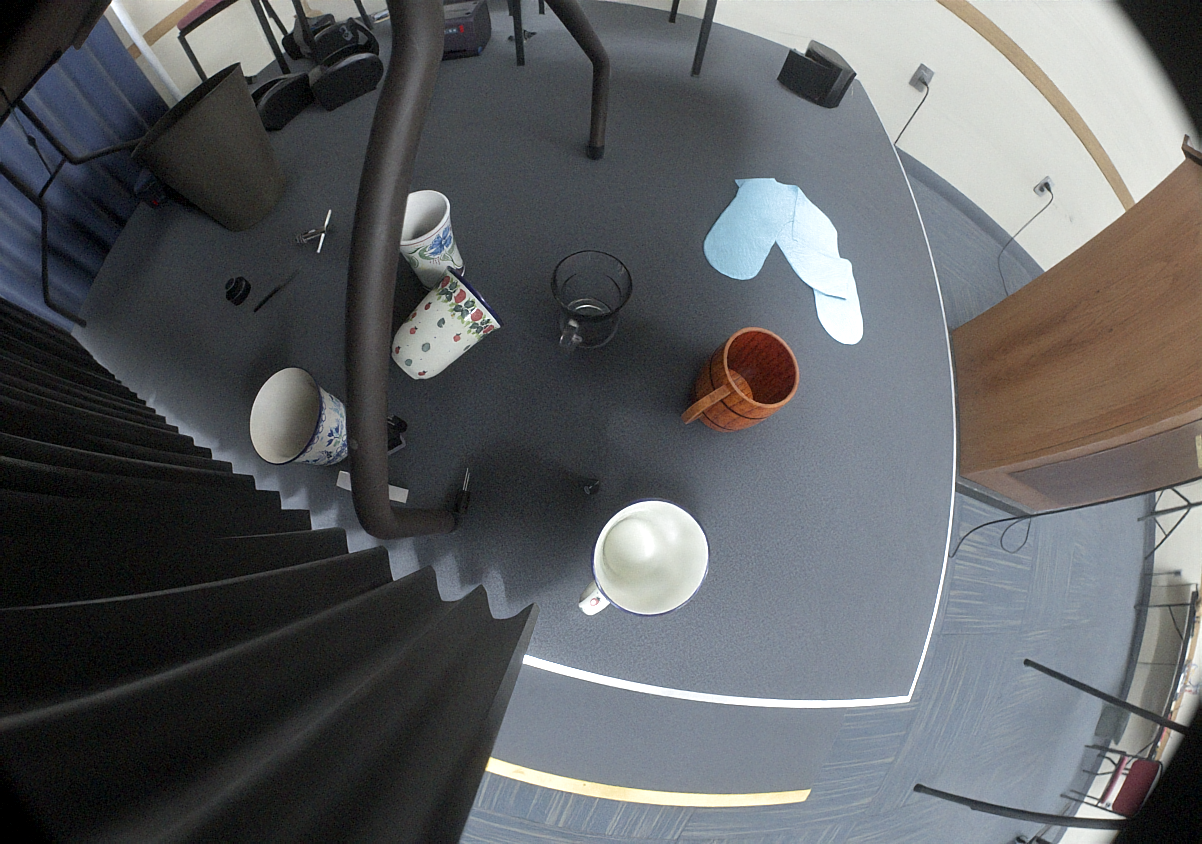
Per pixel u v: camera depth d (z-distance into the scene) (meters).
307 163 0.573
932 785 0.470
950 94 0.596
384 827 0.070
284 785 0.057
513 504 0.418
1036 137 0.442
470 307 0.387
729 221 0.521
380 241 0.149
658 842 0.509
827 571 0.399
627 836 0.517
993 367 0.586
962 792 0.426
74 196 0.366
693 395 0.431
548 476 0.426
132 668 0.062
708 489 0.425
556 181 0.538
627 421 0.443
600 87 0.411
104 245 0.617
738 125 0.602
